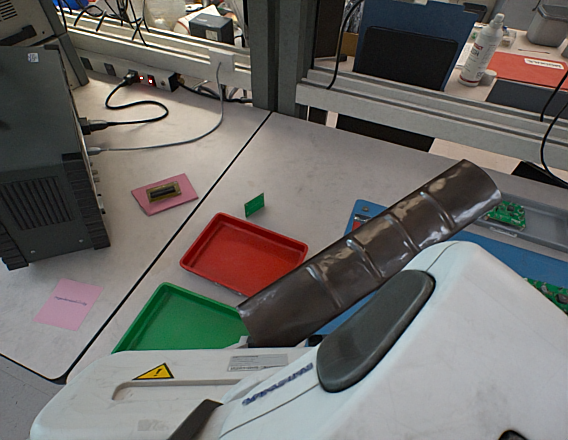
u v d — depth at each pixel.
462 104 0.802
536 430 0.054
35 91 0.549
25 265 0.532
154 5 1.314
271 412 0.062
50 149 0.459
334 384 0.057
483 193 0.228
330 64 1.103
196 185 0.708
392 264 0.213
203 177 0.725
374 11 0.895
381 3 0.872
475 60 0.989
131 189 0.692
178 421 0.112
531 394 0.055
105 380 0.142
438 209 0.222
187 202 0.676
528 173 1.333
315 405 0.056
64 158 0.449
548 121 0.787
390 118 0.795
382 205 0.694
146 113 0.874
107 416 0.115
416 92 0.854
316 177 0.741
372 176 0.751
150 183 0.706
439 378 0.053
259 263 0.585
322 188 0.719
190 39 0.990
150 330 0.501
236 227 0.634
